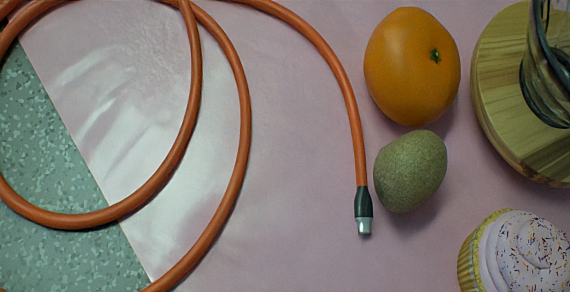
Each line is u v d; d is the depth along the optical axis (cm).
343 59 37.2
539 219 29.7
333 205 34.0
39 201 31.7
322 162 34.8
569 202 36.3
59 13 35.4
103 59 34.8
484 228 31.3
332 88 36.5
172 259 31.6
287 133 35.0
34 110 33.3
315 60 36.9
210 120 34.6
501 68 35.3
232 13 37.2
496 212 31.8
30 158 32.4
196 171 33.4
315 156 34.8
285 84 36.1
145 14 36.2
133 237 31.7
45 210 30.9
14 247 30.7
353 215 33.9
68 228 30.9
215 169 33.6
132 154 33.2
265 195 33.6
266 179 33.9
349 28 38.1
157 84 34.9
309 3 38.2
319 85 36.4
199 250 31.2
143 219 32.1
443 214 34.7
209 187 33.2
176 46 35.9
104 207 32.1
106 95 34.1
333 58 36.2
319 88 36.3
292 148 34.8
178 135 33.2
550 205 36.0
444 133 36.5
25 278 30.3
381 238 33.7
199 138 34.1
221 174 33.6
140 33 35.8
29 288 30.1
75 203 31.9
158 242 31.8
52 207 31.7
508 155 34.0
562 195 36.4
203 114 34.7
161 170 32.3
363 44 37.8
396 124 36.2
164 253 31.6
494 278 29.6
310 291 32.1
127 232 31.7
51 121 33.2
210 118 34.6
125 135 33.5
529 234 29.0
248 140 33.7
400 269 33.3
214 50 36.1
